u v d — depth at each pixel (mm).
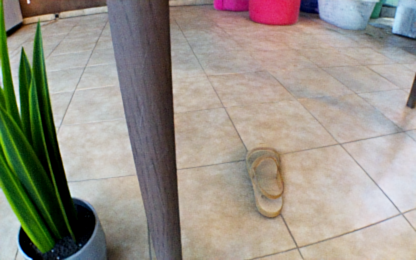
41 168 347
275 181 682
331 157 777
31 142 379
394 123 916
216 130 913
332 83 1207
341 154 786
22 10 2622
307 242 546
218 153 813
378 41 1843
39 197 362
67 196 433
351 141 839
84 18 2646
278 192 647
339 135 868
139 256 535
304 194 663
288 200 650
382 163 739
